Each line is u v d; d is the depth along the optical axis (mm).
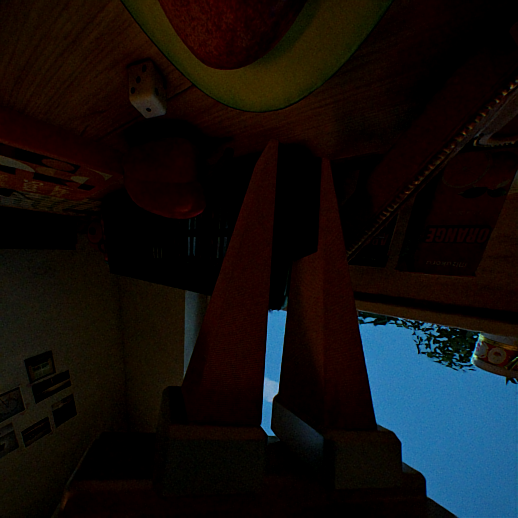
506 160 151
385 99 122
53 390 943
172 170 156
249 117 144
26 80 120
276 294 207
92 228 584
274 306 212
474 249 167
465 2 74
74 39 94
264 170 52
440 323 378
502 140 114
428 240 178
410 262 192
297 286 59
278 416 55
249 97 69
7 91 129
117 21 86
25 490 920
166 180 162
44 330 871
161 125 159
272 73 60
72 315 959
